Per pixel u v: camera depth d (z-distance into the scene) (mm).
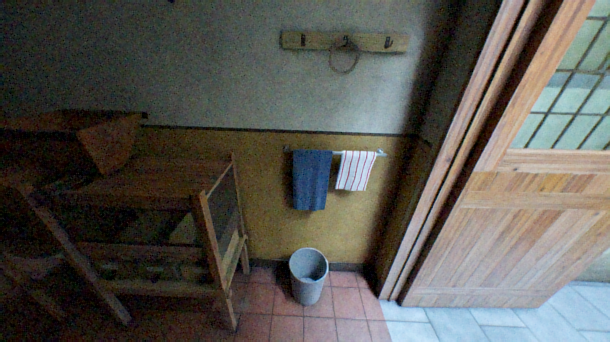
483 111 721
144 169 897
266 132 1000
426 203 930
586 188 834
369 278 1469
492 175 801
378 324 1207
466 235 969
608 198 858
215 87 904
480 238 979
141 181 808
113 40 827
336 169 1091
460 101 709
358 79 869
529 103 664
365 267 1481
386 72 853
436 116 842
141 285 981
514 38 603
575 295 1399
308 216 1264
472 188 832
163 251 871
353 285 1418
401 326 1201
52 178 809
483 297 1236
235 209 1116
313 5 751
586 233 965
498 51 630
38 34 825
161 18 785
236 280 1427
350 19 768
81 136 650
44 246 844
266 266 1513
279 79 880
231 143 1036
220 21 784
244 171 1116
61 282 1003
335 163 1073
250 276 1457
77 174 810
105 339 1106
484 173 797
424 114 924
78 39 829
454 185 877
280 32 795
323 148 1033
